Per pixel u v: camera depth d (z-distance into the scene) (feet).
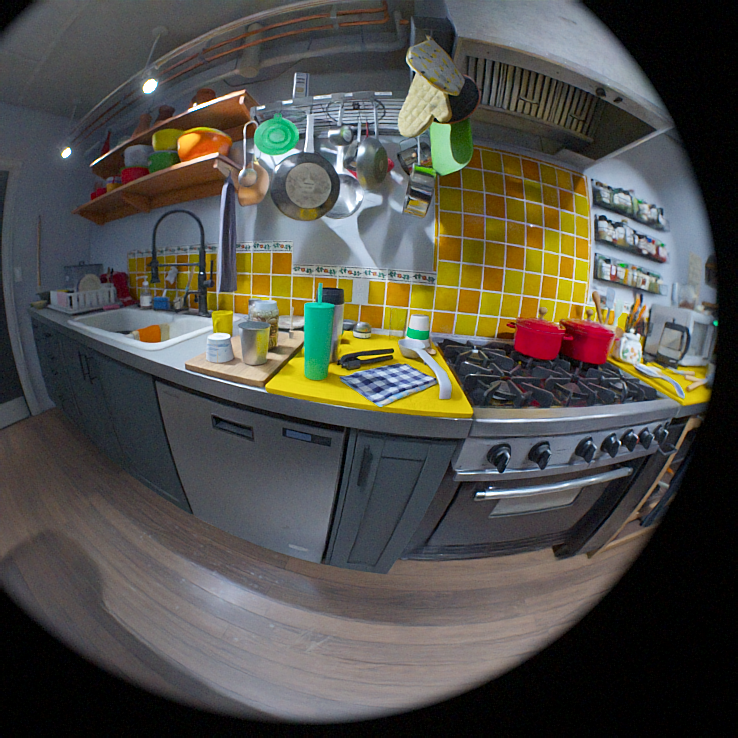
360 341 2.928
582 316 2.504
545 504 1.448
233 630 1.234
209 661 0.752
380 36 2.674
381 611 1.526
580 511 1.180
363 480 1.743
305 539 2.109
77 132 4.204
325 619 1.487
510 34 0.810
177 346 2.565
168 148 3.503
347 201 3.249
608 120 1.114
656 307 1.575
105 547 1.826
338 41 2.920
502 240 2.869
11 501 1.511
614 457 0.877
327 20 2.490
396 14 2.034
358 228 3.546
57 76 2.089
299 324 3.499
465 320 3.242
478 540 1.676
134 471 3.097
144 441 2.697
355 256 3.632
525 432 1.212
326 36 2.930
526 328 2.259
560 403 1.321
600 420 0.952
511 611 0.896
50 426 3.867
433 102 1.579
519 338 2.383
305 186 2.602
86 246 5.684
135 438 2.778
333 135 2.364
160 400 2.323
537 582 1.098
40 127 3.013
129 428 2.778
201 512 2.622
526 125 2.177
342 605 1.684
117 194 4.015
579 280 2.456
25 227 3.596
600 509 1.052
